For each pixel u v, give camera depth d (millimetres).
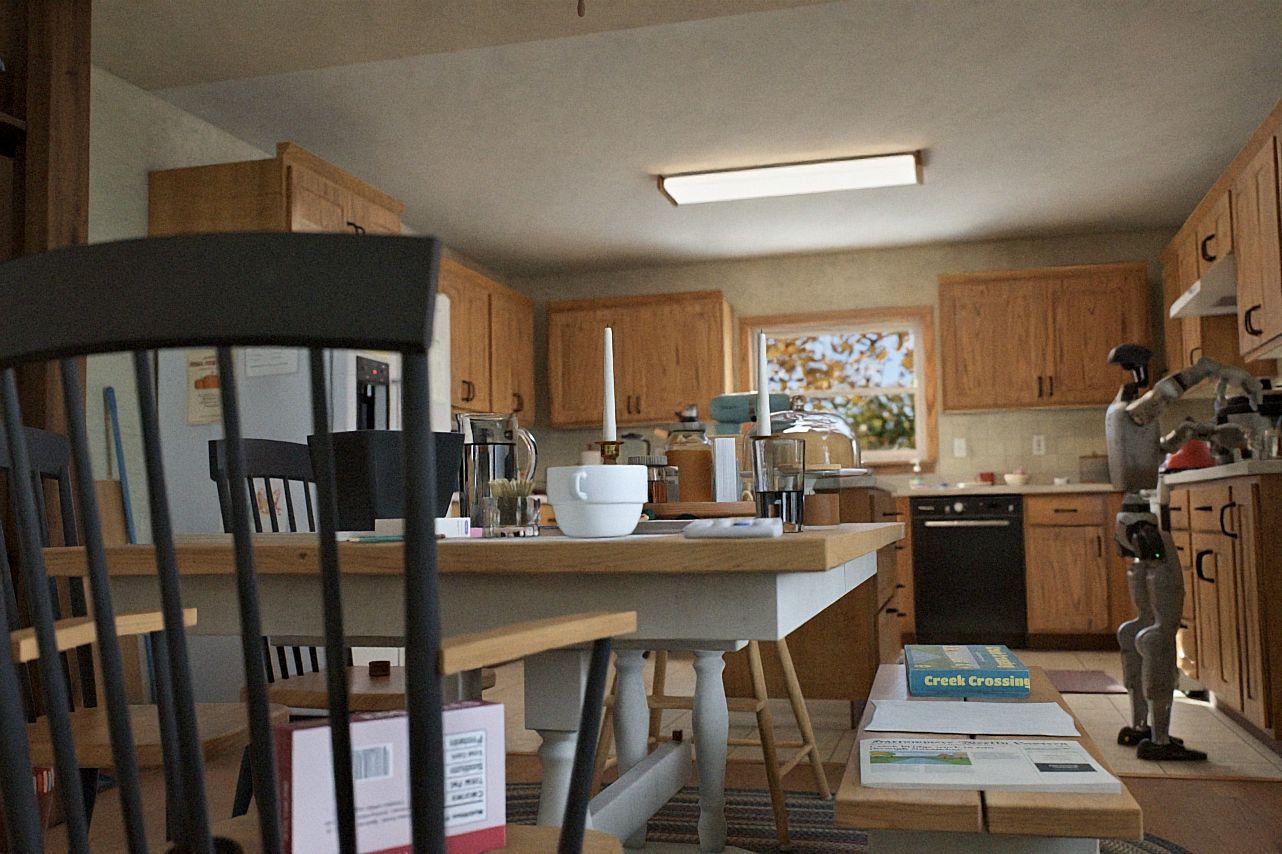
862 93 4780
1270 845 2787
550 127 5124
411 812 892
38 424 3200
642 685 2528
